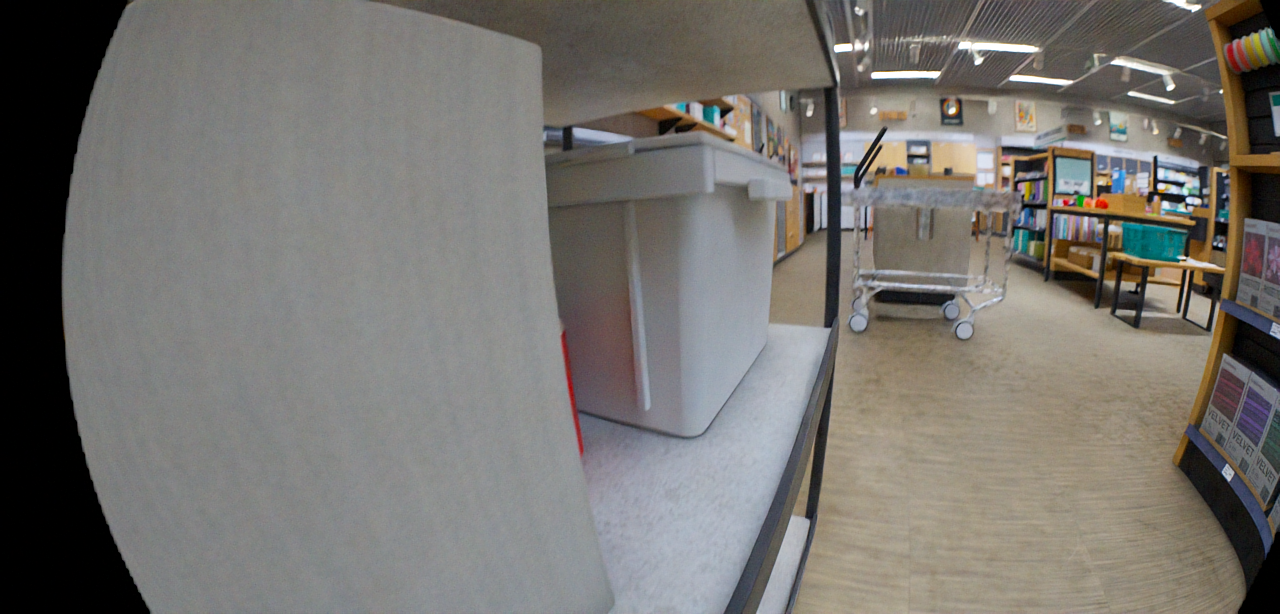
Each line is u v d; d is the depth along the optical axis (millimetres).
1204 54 2032
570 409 129
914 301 2532
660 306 276
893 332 2001
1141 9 2176
